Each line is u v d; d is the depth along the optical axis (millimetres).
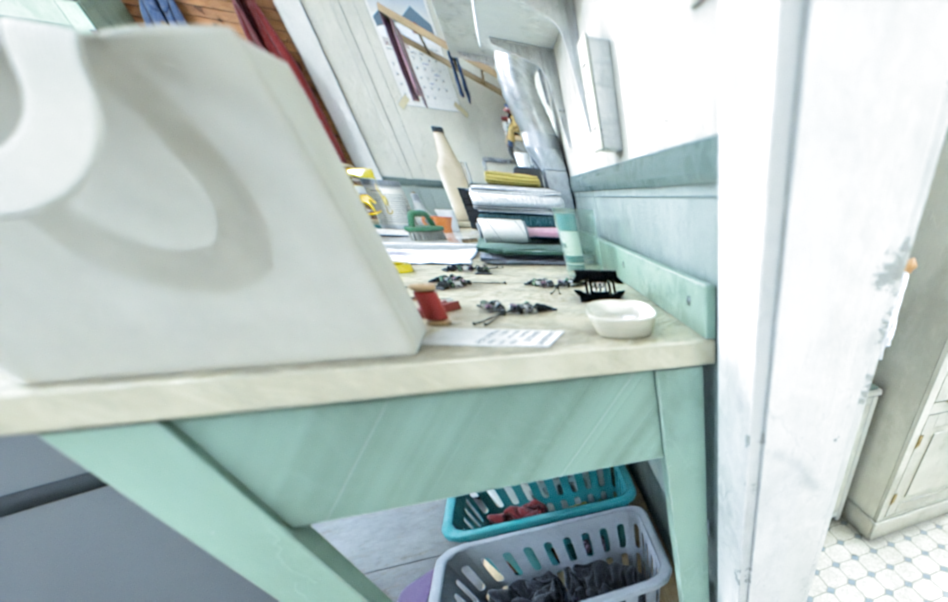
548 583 973
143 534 709
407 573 1289
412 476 432
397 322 350
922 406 1142
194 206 269
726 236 348
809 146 268
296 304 315
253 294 302
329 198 289
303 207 287
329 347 339
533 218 963
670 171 446
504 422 439
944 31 259
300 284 311
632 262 676
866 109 268
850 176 292
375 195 1253
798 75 244
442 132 1467
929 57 265
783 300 333
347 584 472
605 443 513
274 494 386
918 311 1066
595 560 954
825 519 611
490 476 472
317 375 332
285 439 362
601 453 520
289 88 287
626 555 1249
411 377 363
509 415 436
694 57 347
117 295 273
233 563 402
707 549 750
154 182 257
